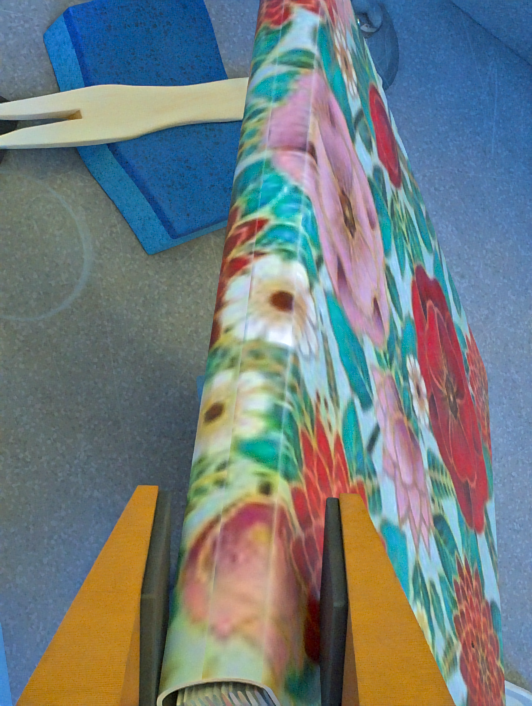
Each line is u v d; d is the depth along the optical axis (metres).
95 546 0.548
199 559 0.218
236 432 0.235
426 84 0.709
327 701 0.201
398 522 0.294
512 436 0.676
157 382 0.582
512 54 0.748
